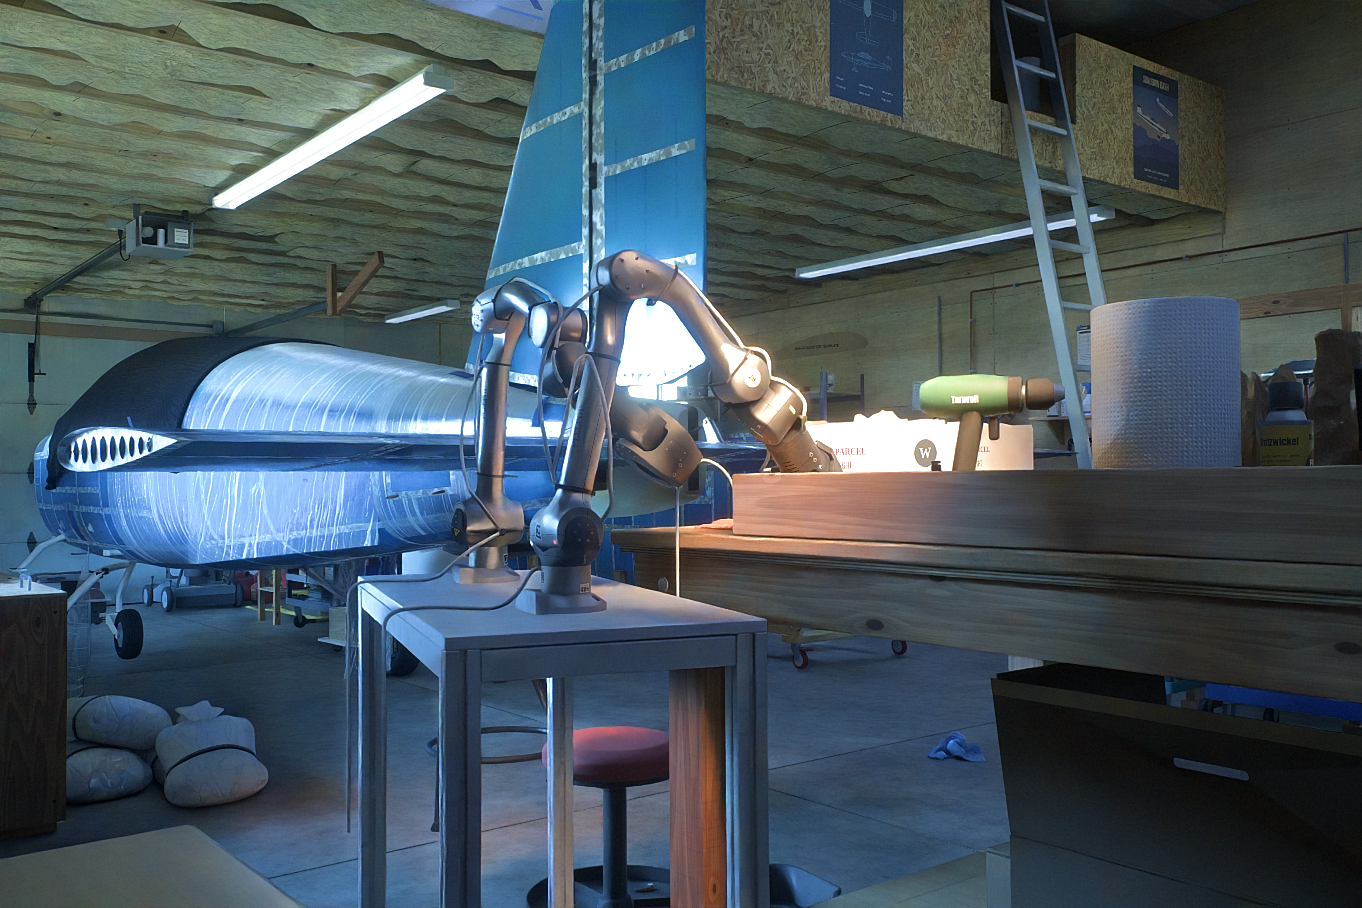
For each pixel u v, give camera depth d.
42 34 4.092
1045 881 1.597
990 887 2.133
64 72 4.482
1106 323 1.543
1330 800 1.290
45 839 3.361
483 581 1.978
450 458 2.356
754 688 1.436
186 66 4.438
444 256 8.142
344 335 11.027
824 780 3.907
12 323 9.350
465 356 11.799
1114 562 1.253
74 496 5.448
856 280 9.240
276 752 4.391
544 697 3.463
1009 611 1.391
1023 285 8.082
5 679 3.320
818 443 1.802
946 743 4.266
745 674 1.427
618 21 2.987
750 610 1.746
